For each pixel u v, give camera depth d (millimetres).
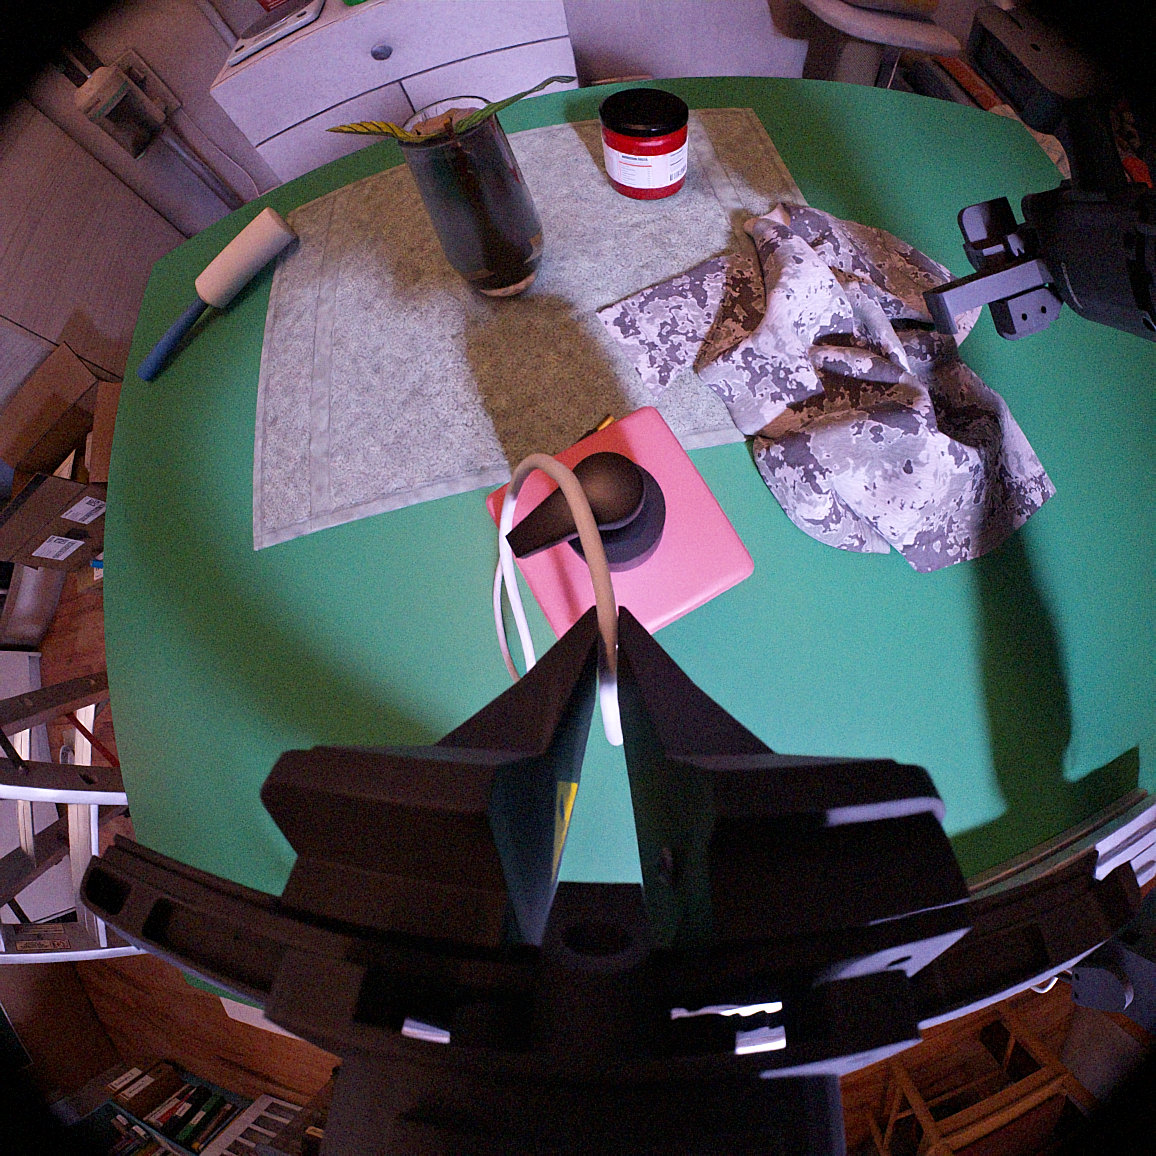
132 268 734
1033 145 303
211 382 385
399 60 438
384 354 355
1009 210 123
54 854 675
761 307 317
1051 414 286
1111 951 123
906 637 292
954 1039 776
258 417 366
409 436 344
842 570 302
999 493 286
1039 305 133
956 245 309
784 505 301
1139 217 60
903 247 312
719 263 321
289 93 430
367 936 52
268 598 351
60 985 1026
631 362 325
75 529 680
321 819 51
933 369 298
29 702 654
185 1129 694
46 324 528
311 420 358
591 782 309
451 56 453
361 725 332
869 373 267
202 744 349
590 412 329
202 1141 685
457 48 441
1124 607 262
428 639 331
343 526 348
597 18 624
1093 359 282
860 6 403
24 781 463
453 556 334
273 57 358
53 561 735
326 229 383
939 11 441
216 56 466
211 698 351
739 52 710
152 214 758
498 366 341
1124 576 264
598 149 355
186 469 378
